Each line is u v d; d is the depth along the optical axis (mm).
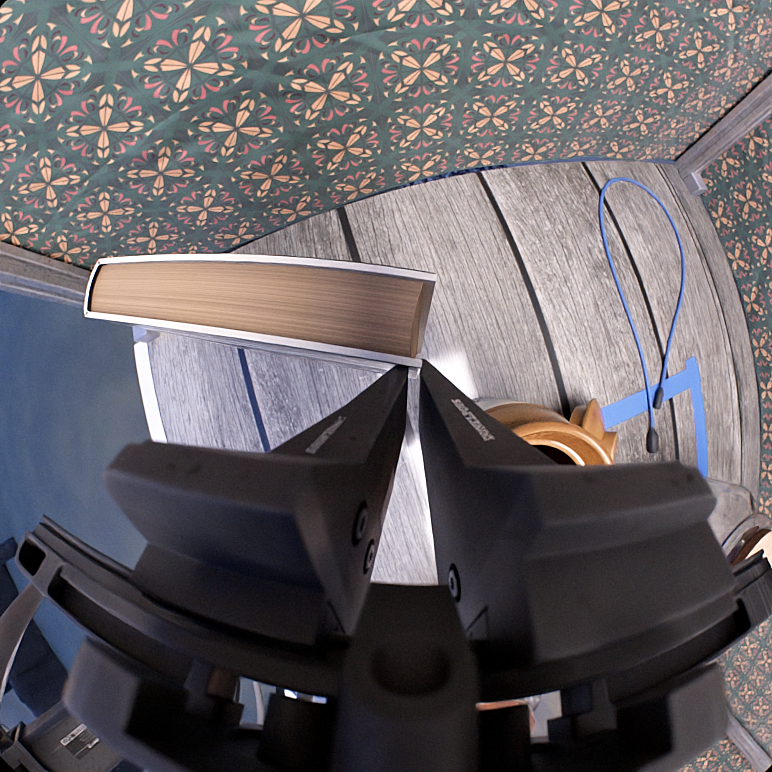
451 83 173
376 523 68
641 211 289
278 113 164
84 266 212
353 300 93
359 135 217
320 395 316
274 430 320
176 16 55
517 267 302
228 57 100
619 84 153
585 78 155
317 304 94
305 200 287
